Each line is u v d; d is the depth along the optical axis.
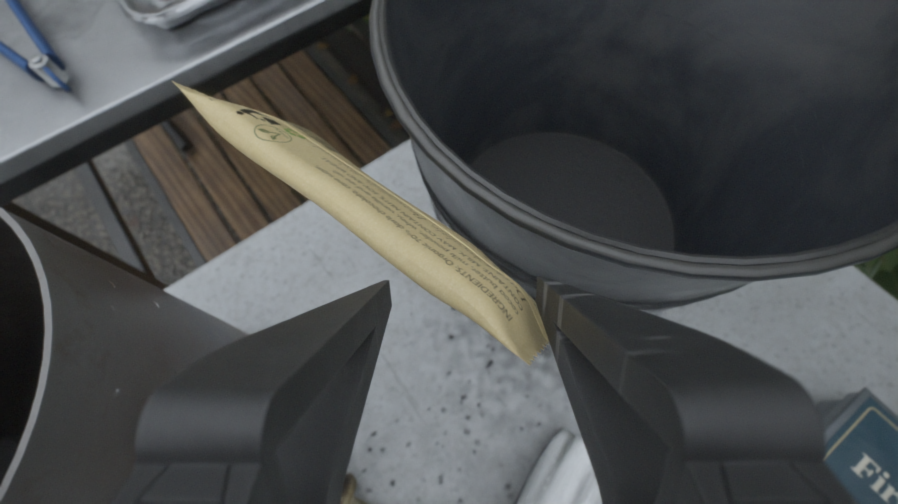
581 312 0.105
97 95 0.418
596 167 0.451
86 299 0.157
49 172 0.426
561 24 0.364
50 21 0.461
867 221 0.192
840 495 0.061
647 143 0.429
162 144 1.138
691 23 0.334
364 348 0.123
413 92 0.280
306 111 1.169
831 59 0.269
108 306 0.167
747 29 0.309
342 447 0.104
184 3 0.423
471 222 0.226
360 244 0.437
